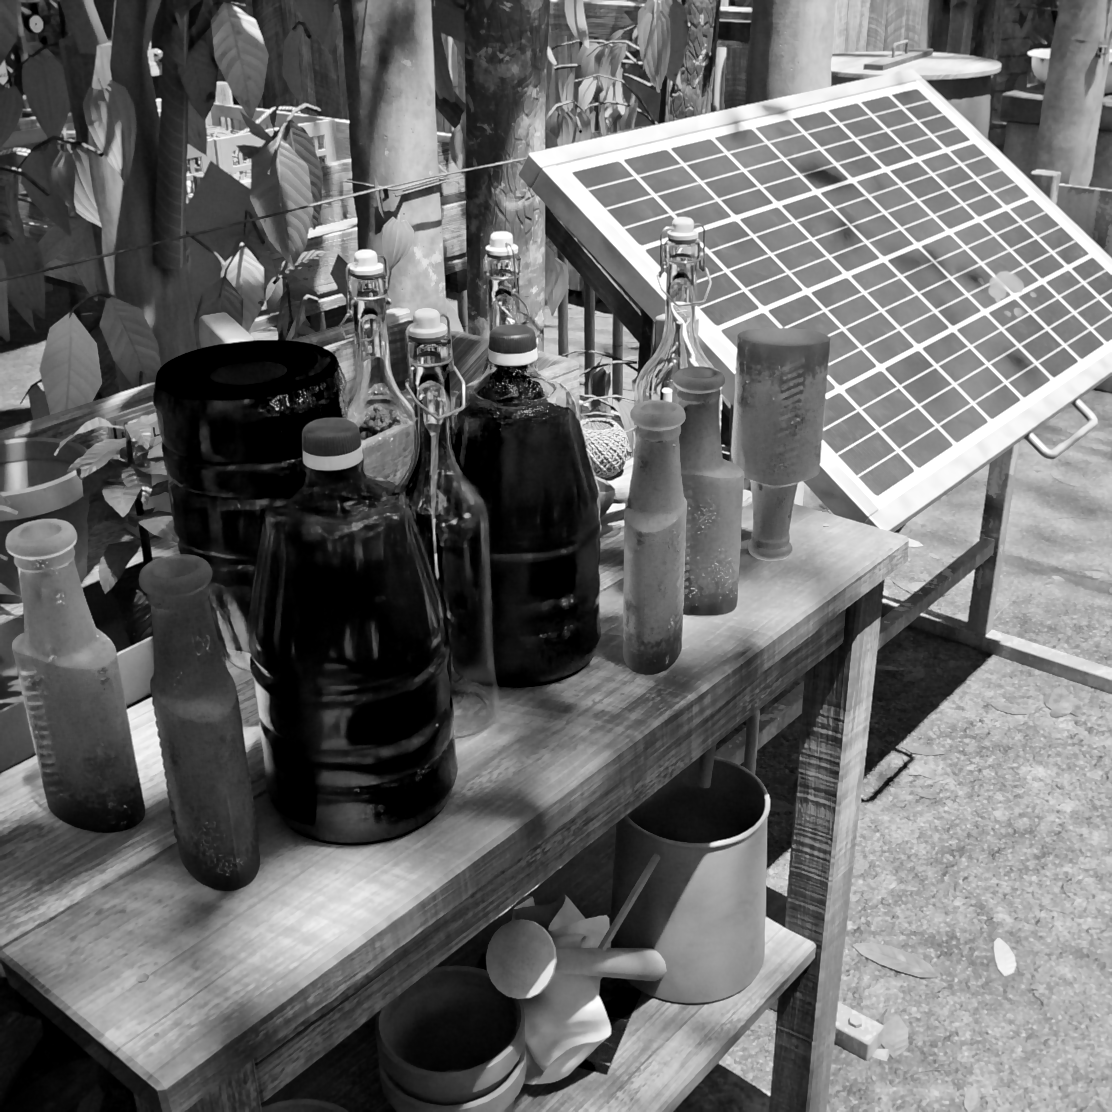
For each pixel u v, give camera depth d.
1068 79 3.433
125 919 0.765
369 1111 1.207
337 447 0.747
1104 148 3.585
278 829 0.837
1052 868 1.982
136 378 1.560
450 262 2.760
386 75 1.677
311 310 2.500
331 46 2.019
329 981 0.736
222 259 1.925
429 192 1.774
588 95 2.266
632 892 1.227
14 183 1.656
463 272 2.786
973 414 1.663
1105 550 2.918
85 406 1.238
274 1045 0.762
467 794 0.867
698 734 1.056
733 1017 1.302
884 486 1.488
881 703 2.387
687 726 0.974
